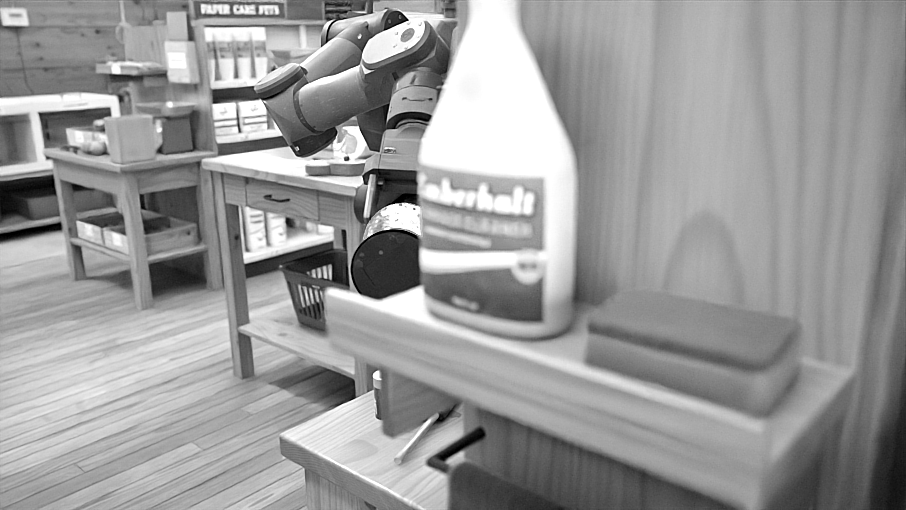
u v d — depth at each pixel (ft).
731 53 1.391
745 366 1.179
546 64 1.652
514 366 1.313
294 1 23.298
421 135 3.253
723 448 1.086
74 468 8.014
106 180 12.404
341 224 7.945
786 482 1.308
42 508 7.358
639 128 1.540
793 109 1.342
